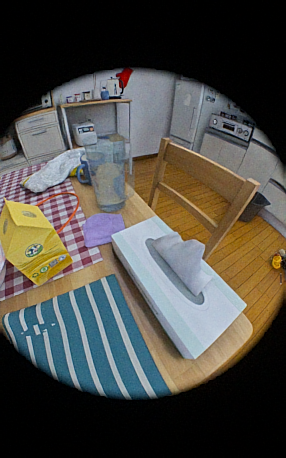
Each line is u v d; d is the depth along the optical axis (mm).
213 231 500
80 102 1254
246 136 1272
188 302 197
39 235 204
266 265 1063
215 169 432
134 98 1675
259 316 808
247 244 1210
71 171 521
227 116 1464
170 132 2062
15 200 441
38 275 242
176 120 1869
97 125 1725
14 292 246
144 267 233
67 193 455
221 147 1576
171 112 2017
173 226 1346
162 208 1520
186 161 519
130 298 250
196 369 178
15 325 196
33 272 230
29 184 441
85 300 233
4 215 201
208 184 471
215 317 182
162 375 175
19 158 1251
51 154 1372
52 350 189
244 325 214
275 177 1165
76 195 443
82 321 219
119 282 269
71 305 226
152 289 210
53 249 238
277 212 1263
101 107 1596
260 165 1263
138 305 243
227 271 1039
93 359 185
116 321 219
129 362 184
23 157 1259
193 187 1814
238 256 1127
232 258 1115
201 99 1428
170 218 1418
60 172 513
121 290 259
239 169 1487
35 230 199
